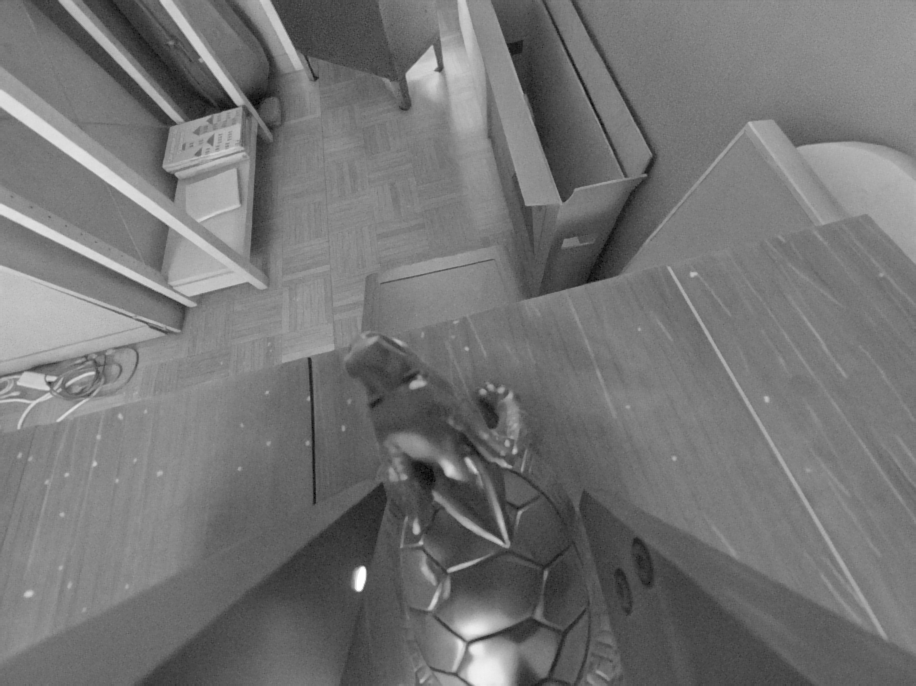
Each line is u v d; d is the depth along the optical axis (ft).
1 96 1.760
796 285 0.468
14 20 2.876
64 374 3.613
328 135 4.587
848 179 0.835
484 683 0.246
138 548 0.454
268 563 0.165
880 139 0.815
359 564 0.270
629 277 0.506
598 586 0.301
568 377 0.462
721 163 1.087
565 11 2.315
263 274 3.694
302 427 0.487
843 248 0.479
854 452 0.386
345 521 0.242
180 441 0.504
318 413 0.491
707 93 1.298
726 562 0.174
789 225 0.910
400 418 0.224
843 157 0.839
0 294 2.678
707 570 0.165
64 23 3.360
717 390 0.430
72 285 2.782
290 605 0.172
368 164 4.264
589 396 0.449
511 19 2.920
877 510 0.364
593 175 2.277
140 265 3.180
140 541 0.457
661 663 0.182
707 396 0.429
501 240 3.548
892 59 0.770
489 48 2.454
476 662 0.245
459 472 0.250
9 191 2.341
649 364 0.454
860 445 0.388
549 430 0.439
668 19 1.432
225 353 3.481
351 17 3.806
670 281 0.495
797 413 0.409
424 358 0.501
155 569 0.441
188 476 0.482
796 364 0.430
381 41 3.854
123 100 3.696
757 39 1.068
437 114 4.446
